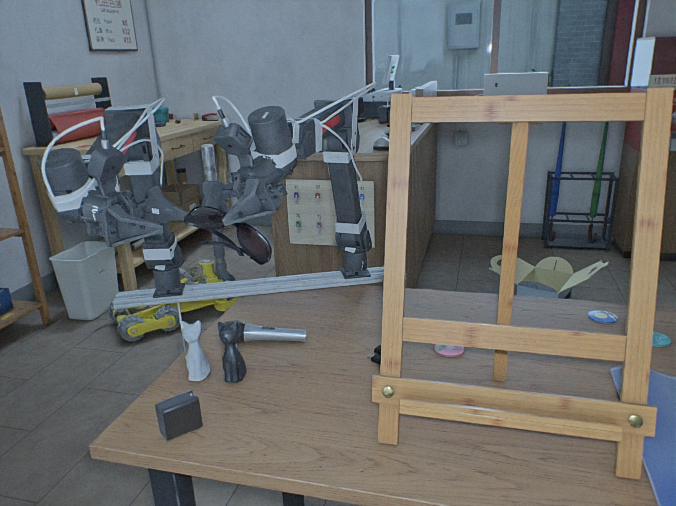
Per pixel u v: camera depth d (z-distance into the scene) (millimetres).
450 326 791
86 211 865
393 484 754
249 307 1312
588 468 768
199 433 874
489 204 4038
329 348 1113
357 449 824
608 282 3217
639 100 705
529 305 1264
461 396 786
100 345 2730
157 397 973
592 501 712
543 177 3876
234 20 4068
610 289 3124
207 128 4008
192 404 865
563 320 1188
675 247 3429
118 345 2723
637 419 720
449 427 864
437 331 796
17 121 3112
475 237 4089
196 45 4207
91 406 2242
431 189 3719
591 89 3670
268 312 1282
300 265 2586
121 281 3529
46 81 3301
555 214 3852
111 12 3804
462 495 731
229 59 4177
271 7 3967
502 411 744
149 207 912
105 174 847
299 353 1099
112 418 2161
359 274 1407
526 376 990
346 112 1170
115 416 2172
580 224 3918
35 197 3267
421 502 724
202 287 1392
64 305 3207
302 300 1339
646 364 727
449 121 768
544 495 725
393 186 795
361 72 3957
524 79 3587
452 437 841
